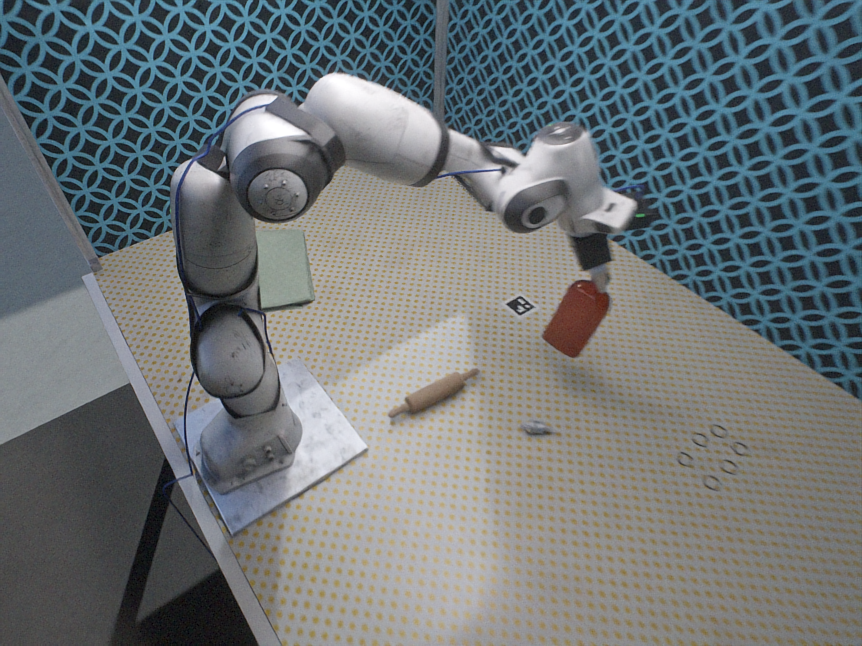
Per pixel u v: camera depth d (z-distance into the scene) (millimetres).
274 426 1018
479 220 1668
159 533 1752
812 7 961
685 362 1284
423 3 1686
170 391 1204
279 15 1434
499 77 1680
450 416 1170
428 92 1917
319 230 1622
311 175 617
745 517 1017
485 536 989
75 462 1922
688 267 1434
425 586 927
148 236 1579
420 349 1301
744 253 1287
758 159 1164
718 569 949
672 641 868
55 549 1705
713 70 1156
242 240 717
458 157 844
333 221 1654
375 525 1000
